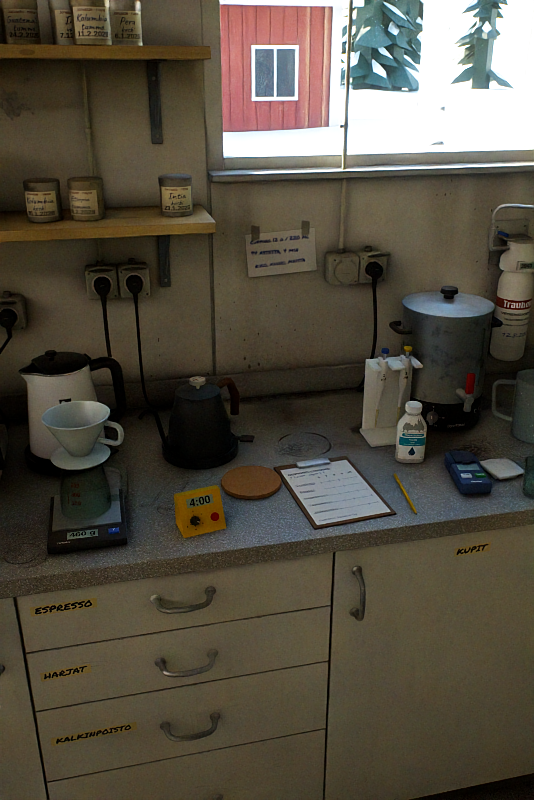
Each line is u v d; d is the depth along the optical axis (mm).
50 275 1682
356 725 1597
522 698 1684
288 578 1398
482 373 1681
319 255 1807
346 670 1526
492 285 1947
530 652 1629
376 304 1801
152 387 1819
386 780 1689
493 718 1688
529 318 2012
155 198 1667
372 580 1447
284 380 1893
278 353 1885
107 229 1456
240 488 1458
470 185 1823
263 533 1333
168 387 1828
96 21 1308
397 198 1794
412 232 1838
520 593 1551
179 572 1282
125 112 1583
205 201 1694
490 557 1492
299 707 1537
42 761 1457
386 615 1491
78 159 1599
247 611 1407
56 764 1449
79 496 1307
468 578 1501
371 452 1613
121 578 1260
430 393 1665
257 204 1724
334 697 1549
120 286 1671
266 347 1871
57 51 1317
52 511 1364
